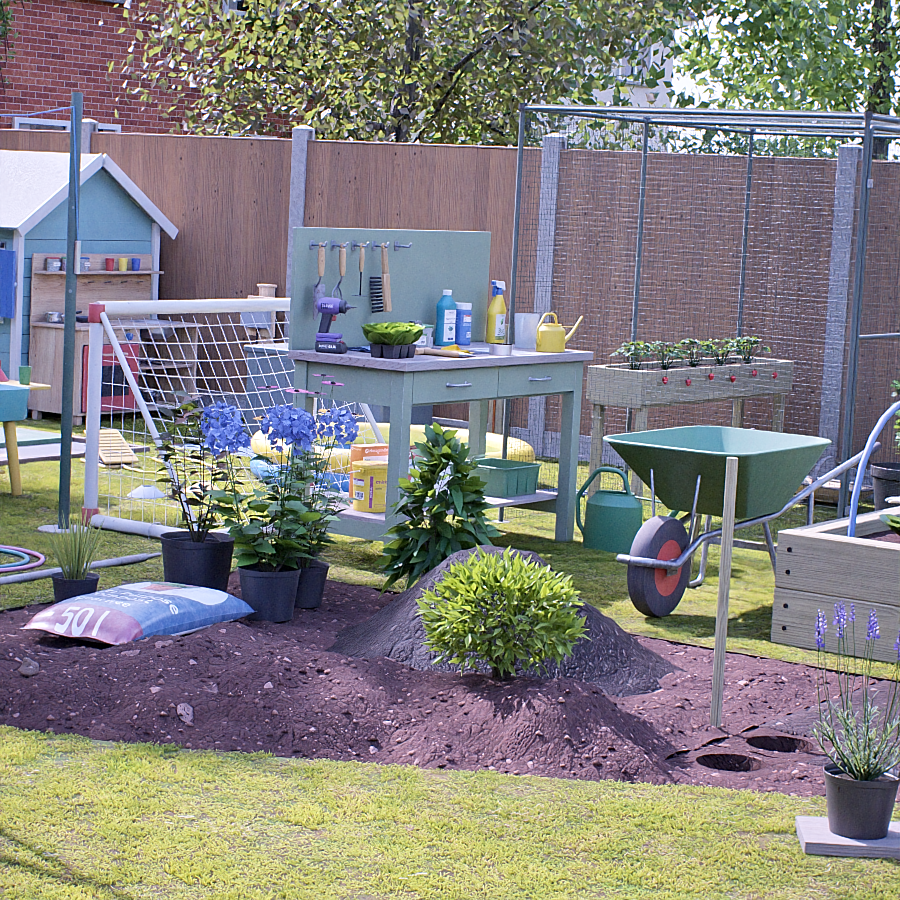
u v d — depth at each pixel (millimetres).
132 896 4794
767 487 8460
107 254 14262
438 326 9830
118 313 9741
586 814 5592
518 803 5642
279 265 14310
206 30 17403
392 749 6139
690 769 6151
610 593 8730
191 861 5039
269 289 14239
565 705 6126
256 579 7852
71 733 6226
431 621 6487
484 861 5146
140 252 14595
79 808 5401
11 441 10526
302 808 5530
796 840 5458
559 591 6381
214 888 4868
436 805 5616
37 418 13825
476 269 10171
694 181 12551
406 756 6100
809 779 6109
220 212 14578
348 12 15570
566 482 9979
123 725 6241
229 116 18120
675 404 10976
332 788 5706
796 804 5779
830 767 5505
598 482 10931
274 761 5969
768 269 12321
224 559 8204
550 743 6042
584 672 6955
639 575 8136
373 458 9385
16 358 13751
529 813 5532
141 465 11901
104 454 11731
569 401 9943
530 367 9611
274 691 6317
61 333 13644
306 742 6136
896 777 5465
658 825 5500
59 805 5443
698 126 11631
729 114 9684
